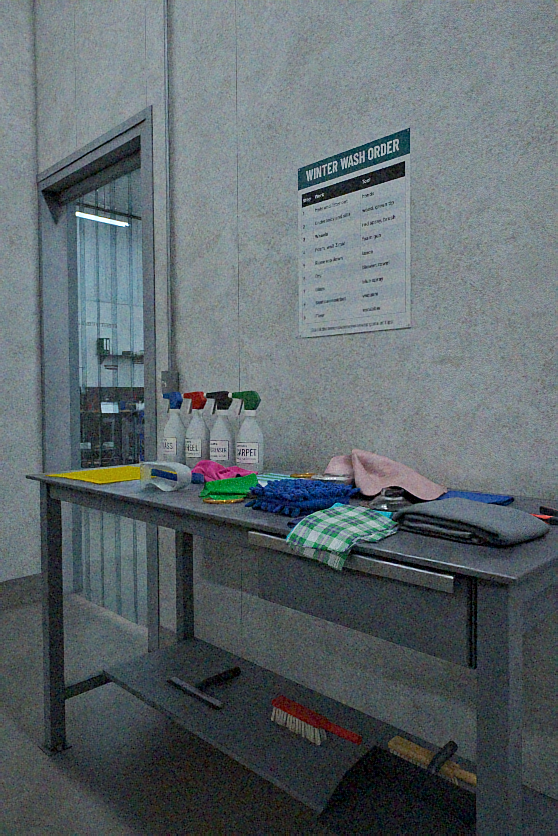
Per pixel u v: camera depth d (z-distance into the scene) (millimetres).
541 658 1456
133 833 1567
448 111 1590
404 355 1705
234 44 2173
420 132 1650
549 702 1445
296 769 1496
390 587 981
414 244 1673
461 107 1564
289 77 1988
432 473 1652
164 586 2574
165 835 1559
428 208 1639
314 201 1923
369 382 1792
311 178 1930
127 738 2003
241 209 2169
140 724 2088
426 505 1086
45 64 3237
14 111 3248
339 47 1839
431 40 1620
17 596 3295
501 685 862
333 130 1863
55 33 3146
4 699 2269
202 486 1645
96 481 1733
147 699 1856
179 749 1939
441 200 1611
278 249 2044
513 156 1472
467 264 1564
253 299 2137
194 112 2346
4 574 3246
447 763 1420
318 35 1896
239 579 2230
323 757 1545
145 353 2629
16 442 3282
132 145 2727
